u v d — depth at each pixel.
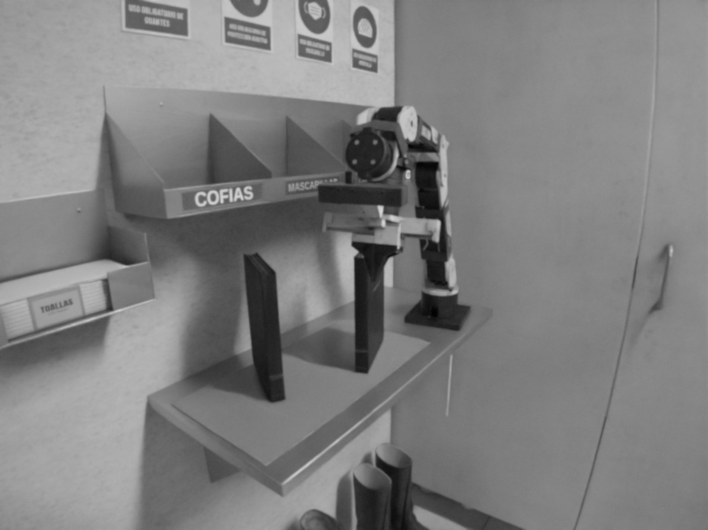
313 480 1.227
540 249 1.113
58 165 0.577
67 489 0.640
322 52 0.985
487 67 1.082
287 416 0.702
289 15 0.886
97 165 0.626
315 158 0.907
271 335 0.709
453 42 1.117
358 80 1.115
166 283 0.761
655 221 0.932
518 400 1.244
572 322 1.103
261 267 0.725
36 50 0.517
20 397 0.570
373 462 1.512
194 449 0.861
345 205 1.155
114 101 0.626
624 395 1.055
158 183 0.562
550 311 1.132
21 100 0.516
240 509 0.995
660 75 0.852
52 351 0.607
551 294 1.121
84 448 0.663
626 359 1.036
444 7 1.106
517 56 1.030
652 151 0.902
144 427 0.758
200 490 0.886
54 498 0.621
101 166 0.632
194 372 0.839
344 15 1.027
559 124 1.013
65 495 0.638
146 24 0.640
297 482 0.579
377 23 1.136
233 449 0.621
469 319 1.104
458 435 1.400
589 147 0.984
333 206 1.115
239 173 0.760
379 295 0.903
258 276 0.694
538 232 1.106
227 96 0.798
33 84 0.525
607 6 0.878
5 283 0.518
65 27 0.542
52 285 0.510
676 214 0.901
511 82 1.056
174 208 0.573
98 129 0.617
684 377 0.956
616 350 1.047
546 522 1.269
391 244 0.653
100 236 0.646
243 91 0.829
